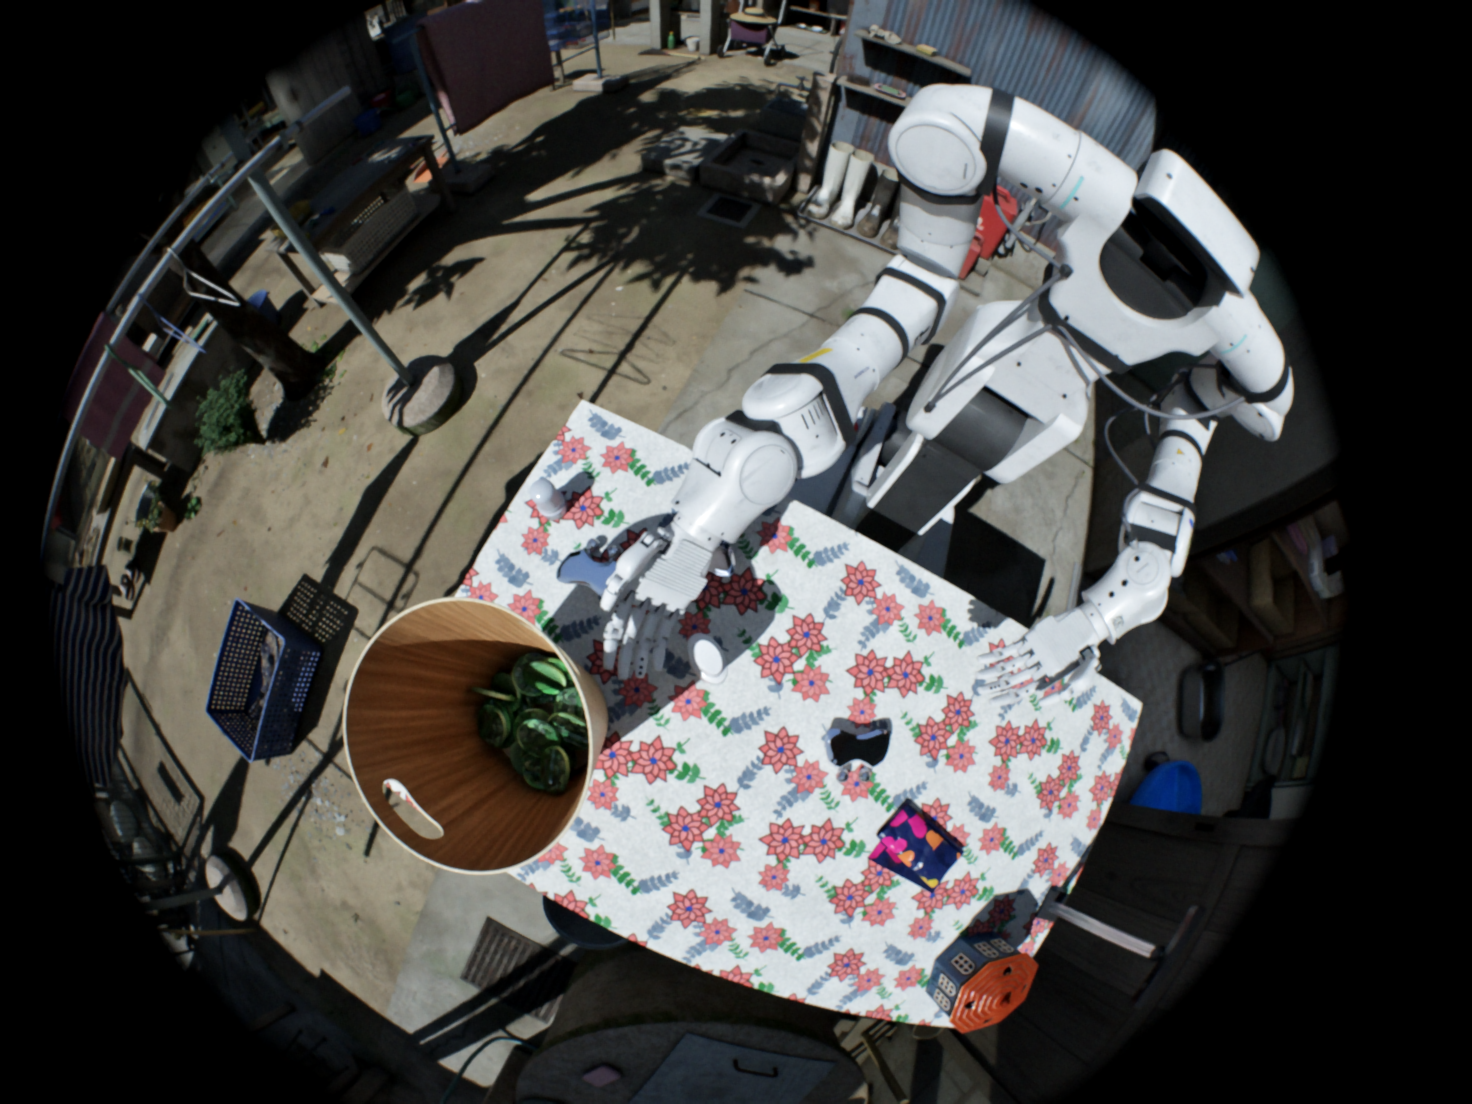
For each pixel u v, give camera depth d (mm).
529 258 1883
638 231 1928
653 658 518
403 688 454
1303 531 614
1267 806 627
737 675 679
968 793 637
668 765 647
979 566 1569
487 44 1322
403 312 1814
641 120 2246
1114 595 425
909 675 682
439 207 2023
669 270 1860
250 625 1337
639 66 2563
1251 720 1385
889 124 1514
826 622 700
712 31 2402
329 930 1163
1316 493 455
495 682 623
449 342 1762
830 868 611
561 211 1974
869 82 1329
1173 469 422
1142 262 258
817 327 1797
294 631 1383
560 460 754
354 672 377
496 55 1435
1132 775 1366
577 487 743
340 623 1473
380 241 1806
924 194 347
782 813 632
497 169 2108
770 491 451
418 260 1905
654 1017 728
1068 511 1635
